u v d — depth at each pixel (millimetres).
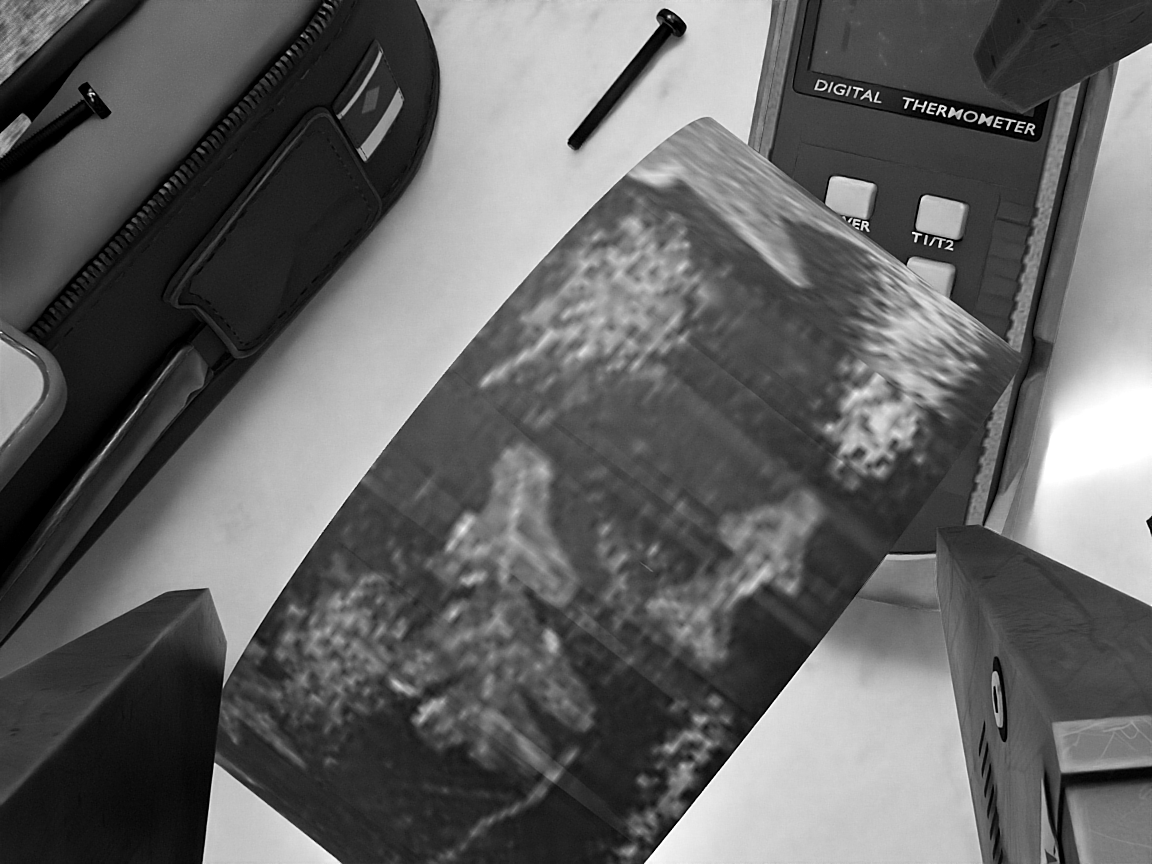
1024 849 224
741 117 588
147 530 564
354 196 563
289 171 533
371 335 577
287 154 527
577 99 595
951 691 530
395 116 563
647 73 595
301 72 516
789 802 524
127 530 565
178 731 265
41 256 489
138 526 565
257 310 554
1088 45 288
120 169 495
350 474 564
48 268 490
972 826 518
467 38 605
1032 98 298
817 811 523
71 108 495
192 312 537
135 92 499
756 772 528
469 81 600
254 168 524
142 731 249
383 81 550
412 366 573
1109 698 203
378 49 542
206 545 561
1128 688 206
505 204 586
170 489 568
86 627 557
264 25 506
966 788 521
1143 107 577
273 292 557
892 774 524
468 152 593
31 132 502
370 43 540
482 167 591
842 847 519
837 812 522
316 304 582
